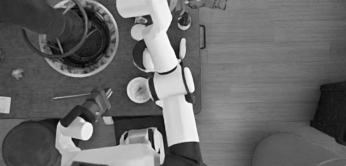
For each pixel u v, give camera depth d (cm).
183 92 84.5
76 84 141.6
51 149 169.2
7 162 169.8
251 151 213.7
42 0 93.7
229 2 213.0
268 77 213.3
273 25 213.0
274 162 175.2
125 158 77.1
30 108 141.8
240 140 213.7
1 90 141.7
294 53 213.1
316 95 213.3
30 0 81.7
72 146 110.5
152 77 86.4
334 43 213.0
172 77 83.6
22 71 140.5
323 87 208.1
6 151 169.3
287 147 177.2
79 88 141.6
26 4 79.5
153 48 80.4
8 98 141.7
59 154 173.2
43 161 169.1
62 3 141.1
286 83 213.3
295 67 213.2
